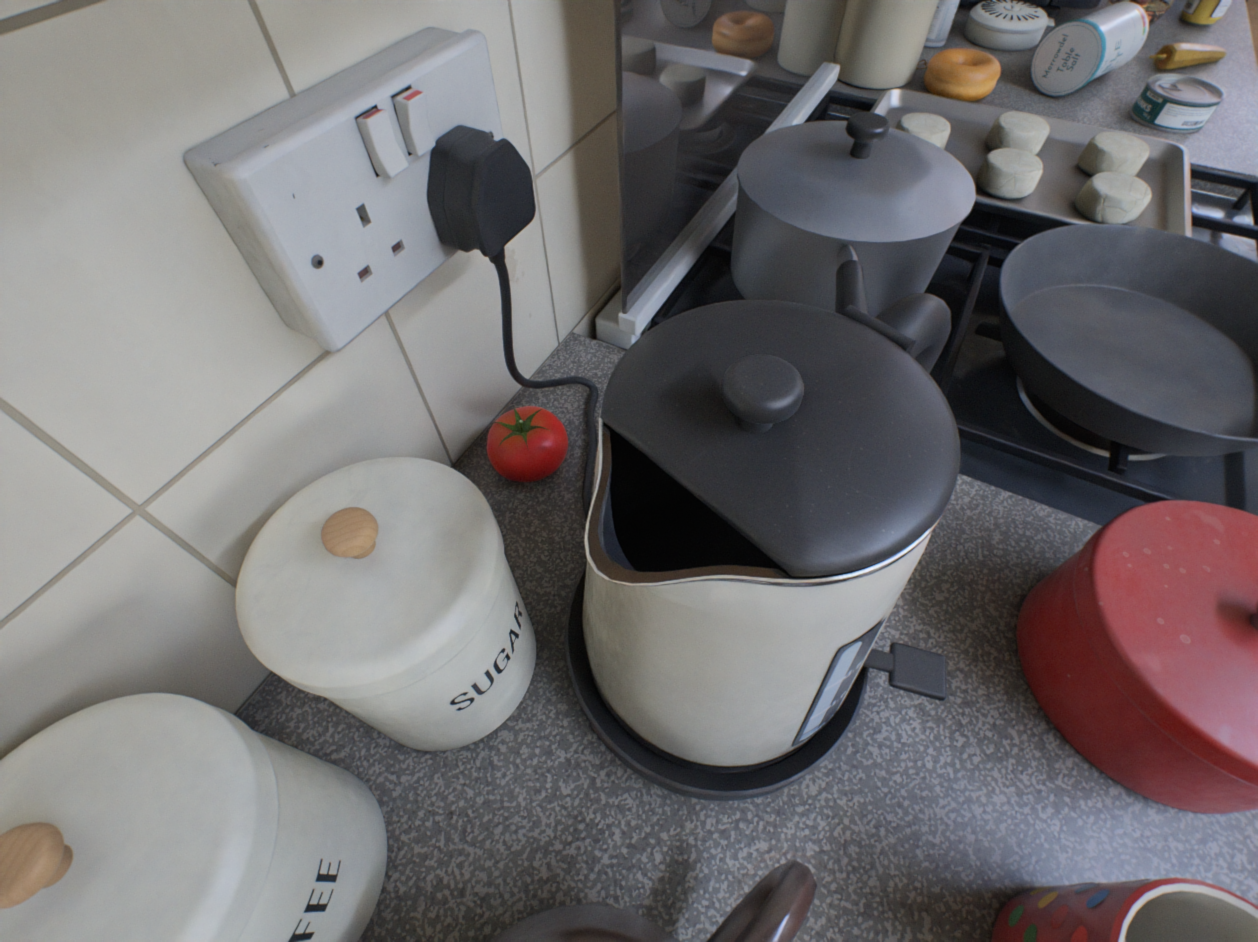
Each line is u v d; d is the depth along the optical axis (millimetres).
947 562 403
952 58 804
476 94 286
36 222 188
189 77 209
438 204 281
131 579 261
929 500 174
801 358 203
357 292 268
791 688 226
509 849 309
